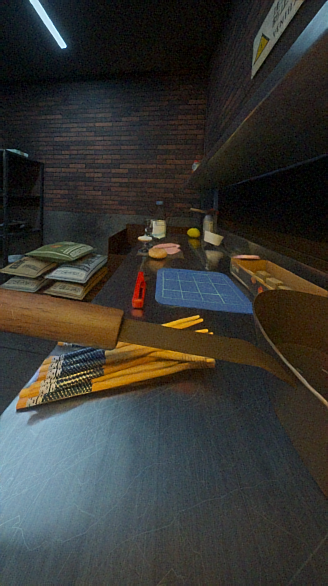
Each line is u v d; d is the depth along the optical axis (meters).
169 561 0.084
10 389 0.691
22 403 0.142
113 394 0.156
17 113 1.874
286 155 0.356
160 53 1.462
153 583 0.079
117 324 0.115
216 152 0.356
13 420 0.135
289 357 0.201
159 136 1.667
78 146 1.789
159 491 0.104
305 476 0.112
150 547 0.087
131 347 0.185
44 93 1.819
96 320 0.114
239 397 0.158
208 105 1.517
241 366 0.189
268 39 0.577
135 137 1.701
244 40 0.802
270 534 0.092
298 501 0.102
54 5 1.137
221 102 1.127
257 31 0.679
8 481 0.105
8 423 0.133
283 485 0.108
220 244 0.830
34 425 0.132
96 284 1.398
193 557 0.085
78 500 0.100
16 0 1.117
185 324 0.213
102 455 0.118
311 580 0.081
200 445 0.125
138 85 1.676
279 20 0.521
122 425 0.134
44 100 1.822
